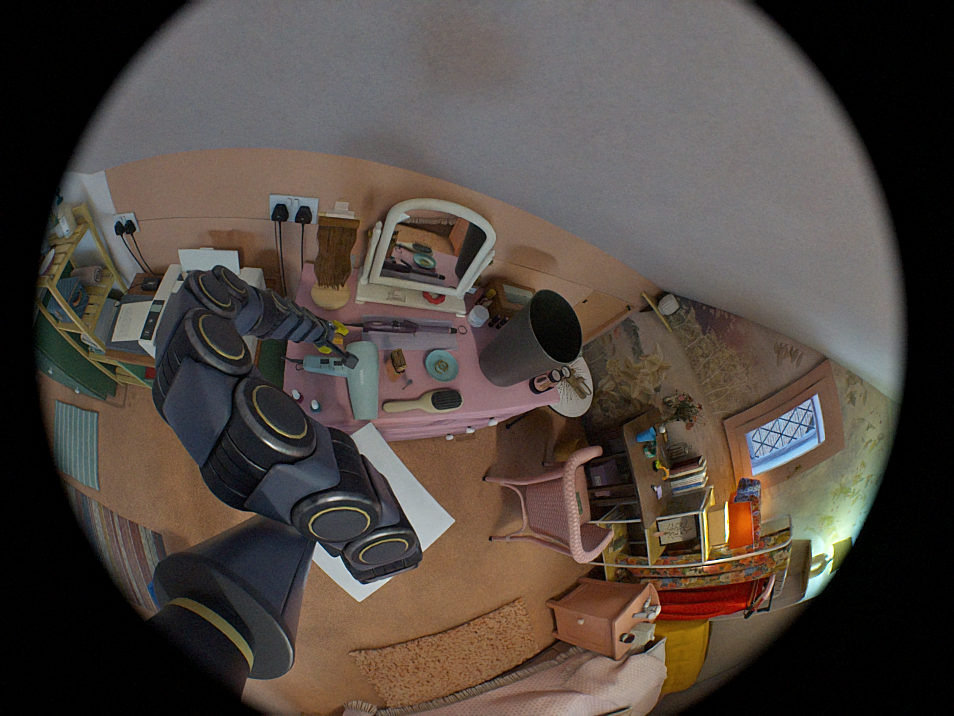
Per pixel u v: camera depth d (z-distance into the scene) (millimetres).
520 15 80
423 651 560
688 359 1295
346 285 725
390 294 778
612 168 305
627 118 175
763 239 216
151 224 287
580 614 758
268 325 228
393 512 132
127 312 277
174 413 59
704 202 253
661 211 373
